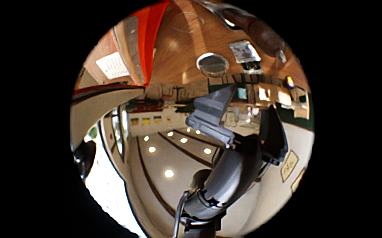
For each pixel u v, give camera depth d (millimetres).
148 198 607
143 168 1560
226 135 69
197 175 114
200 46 124
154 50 112
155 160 2324
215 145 3727
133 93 128
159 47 106
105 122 453
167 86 2360
